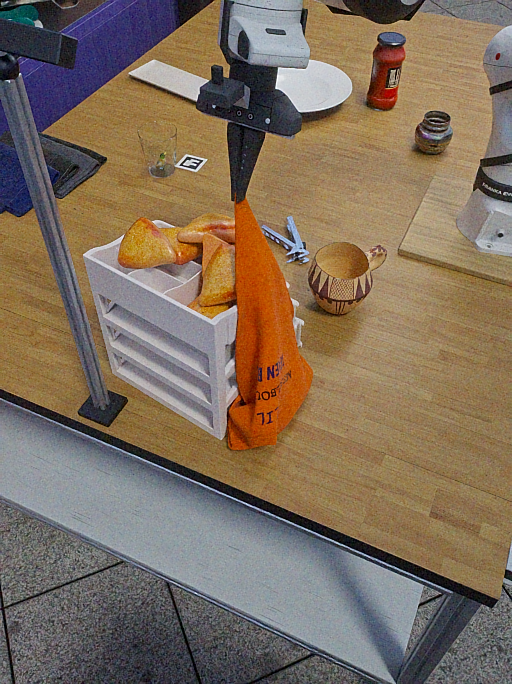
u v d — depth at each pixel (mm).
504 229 1308
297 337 1185
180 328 888
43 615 1603
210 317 896
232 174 791
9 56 633
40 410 1089
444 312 1232
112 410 1056
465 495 971
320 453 1018
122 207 1445
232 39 674
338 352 1161
